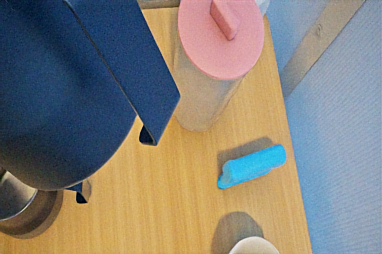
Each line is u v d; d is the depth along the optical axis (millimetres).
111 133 171
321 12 524
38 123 145
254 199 536
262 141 562
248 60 394
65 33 140
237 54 393
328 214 555
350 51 469
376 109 432
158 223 503
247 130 562
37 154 156
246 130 561
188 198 519
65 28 140
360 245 486
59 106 146
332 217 545
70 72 144
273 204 540
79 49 145
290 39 620
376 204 448
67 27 140
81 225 484
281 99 586
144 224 499
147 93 126
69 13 141
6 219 369
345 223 515
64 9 139
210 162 538
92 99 155
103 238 485
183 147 536
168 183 519
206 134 548
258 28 406
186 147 537
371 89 438
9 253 461
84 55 147
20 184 482
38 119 144
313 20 546
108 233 488
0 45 126
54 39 137
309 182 602
